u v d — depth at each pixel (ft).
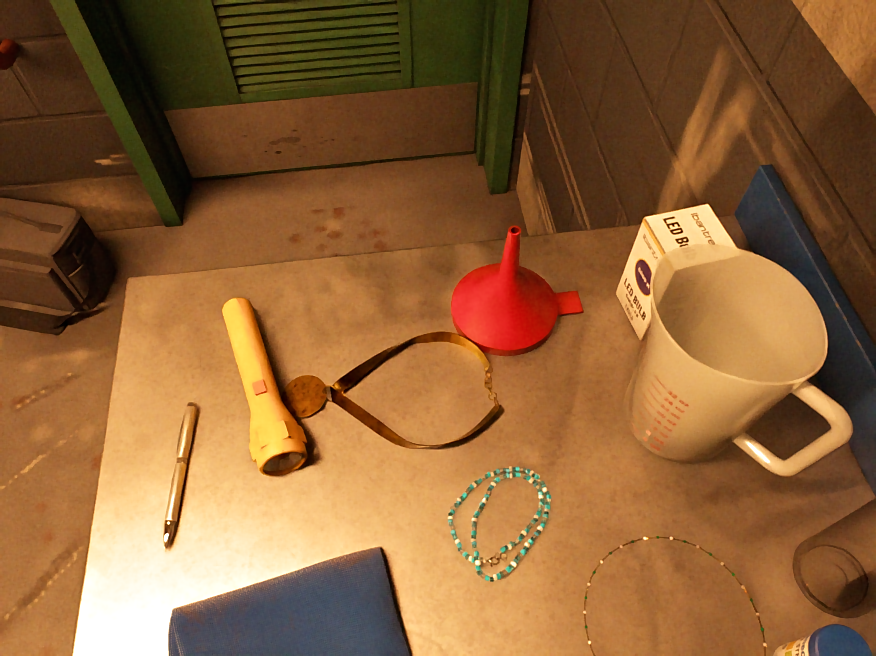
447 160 6.917
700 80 2.786
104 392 5.497
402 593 1.810
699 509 1.925
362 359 2.209
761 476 1.976
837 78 1.981
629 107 3.569
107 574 1.846
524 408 2.105
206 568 1.851
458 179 6.767
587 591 1.807
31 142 5.505
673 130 3.084
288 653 1.711
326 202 6.618
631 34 3.436
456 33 5.757
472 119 6.548
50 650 4.450
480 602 1.795
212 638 1.695
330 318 2.299
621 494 1.951
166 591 1.820
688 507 1.928
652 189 3.390
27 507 4.980
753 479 1.971
